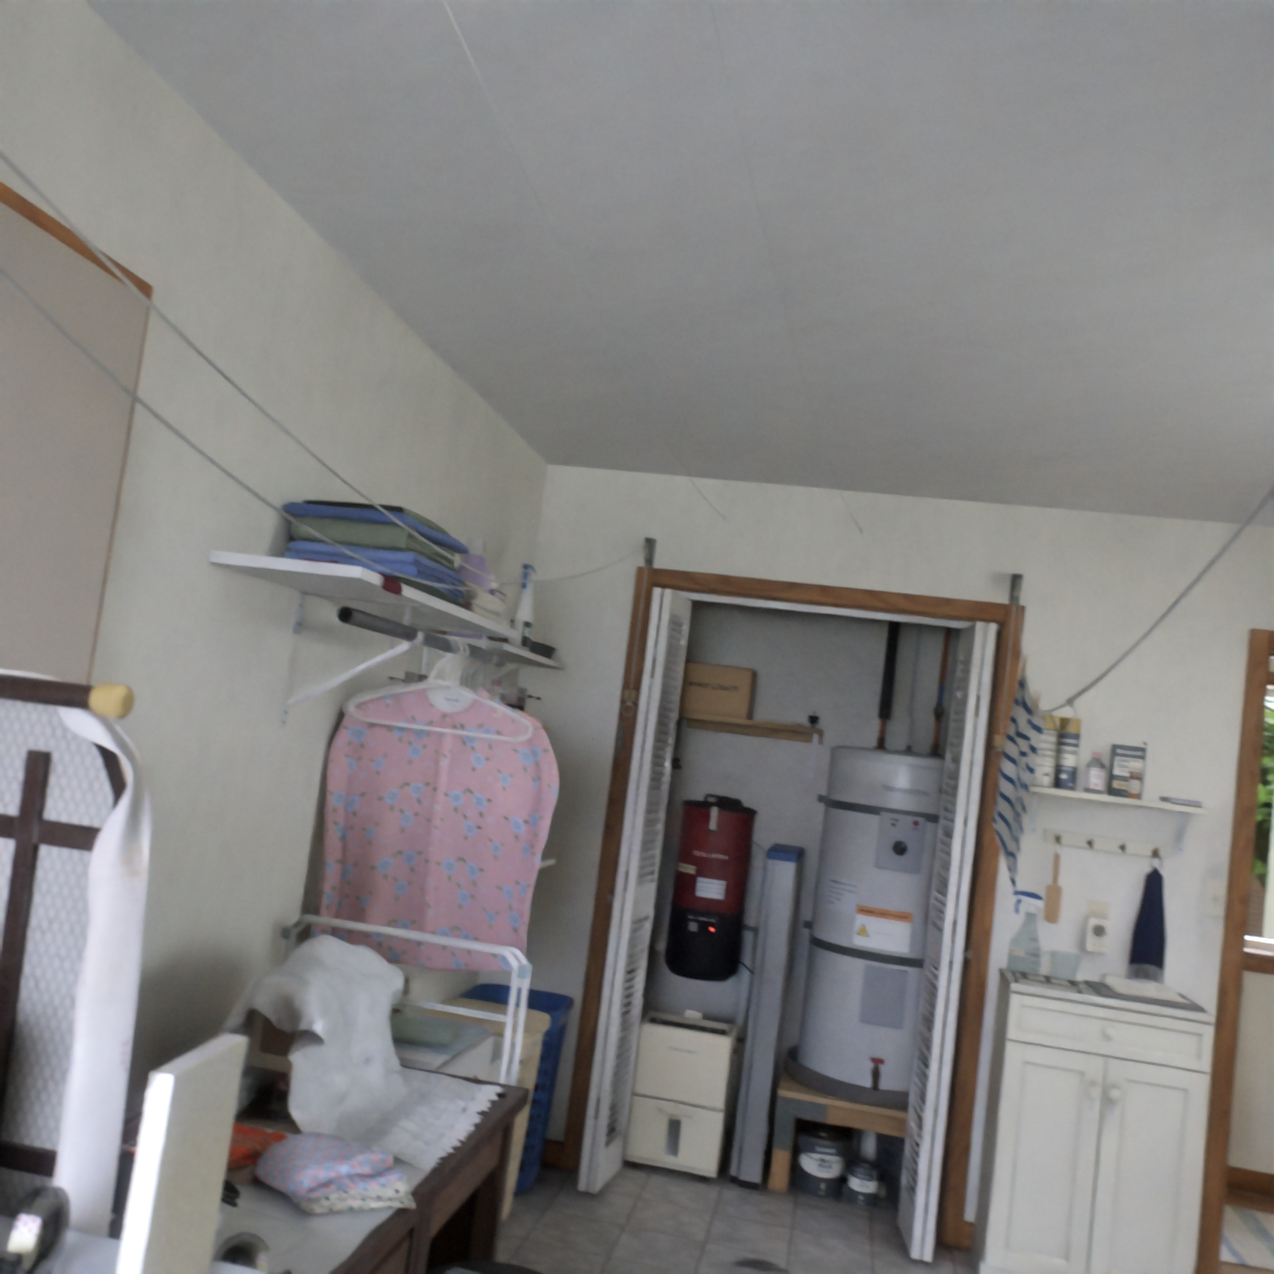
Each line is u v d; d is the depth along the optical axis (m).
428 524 2.685
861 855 4.484
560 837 4.416
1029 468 3.751
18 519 1.751
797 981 5.049
